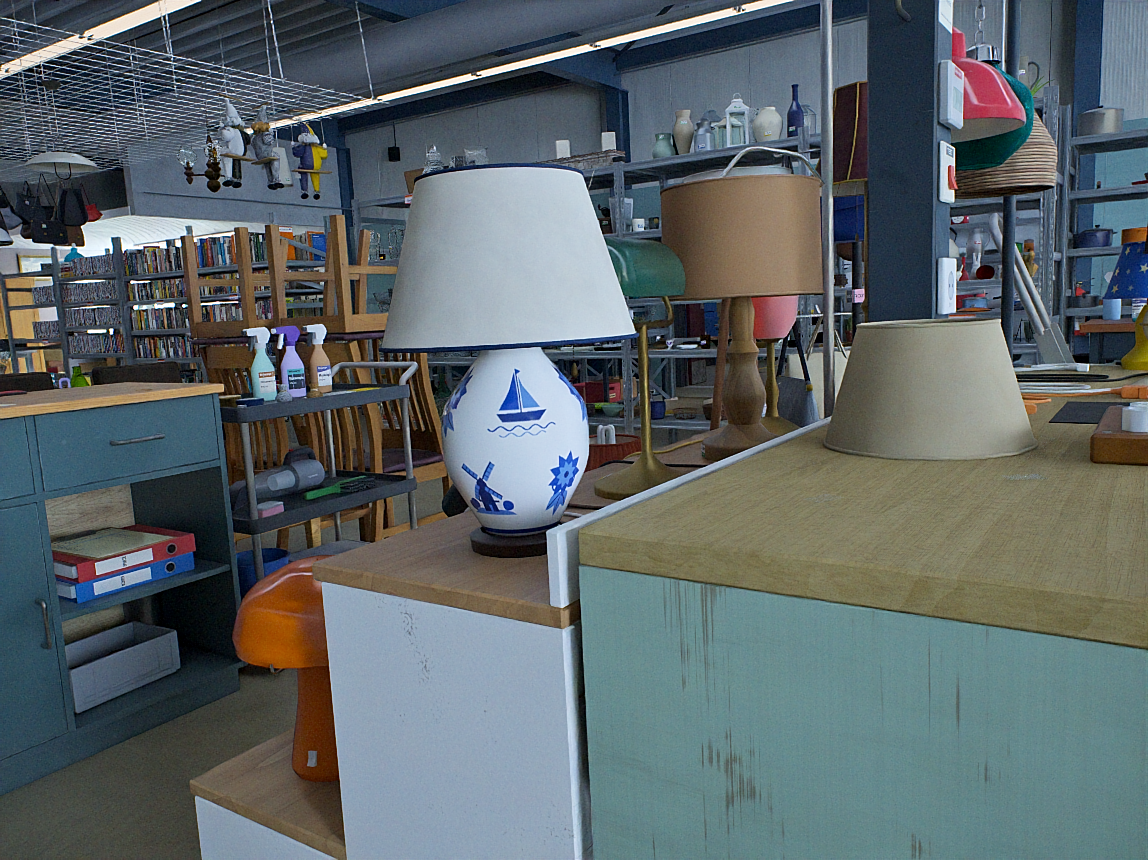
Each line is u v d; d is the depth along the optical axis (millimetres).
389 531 3549
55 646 2119
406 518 4644
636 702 803
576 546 850
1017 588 608
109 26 7228
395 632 973
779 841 741
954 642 637
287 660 1150
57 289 9568
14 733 2053
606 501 1281
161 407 2314
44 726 2106
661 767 798
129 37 9323
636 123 10810
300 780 1247
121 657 2346
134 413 2255
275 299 3505
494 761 916
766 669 724
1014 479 927
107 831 1898
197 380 8431
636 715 805
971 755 642
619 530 800
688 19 7816
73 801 2026
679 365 10871
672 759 790
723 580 734
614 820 837
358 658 1015
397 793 1011
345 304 3289
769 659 721
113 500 2704
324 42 9765
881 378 1097
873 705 677
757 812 749
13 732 2051
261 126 6492
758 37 9708
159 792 2043
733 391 1554
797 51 9604
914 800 670
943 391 1058
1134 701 578
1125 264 1934
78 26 7494
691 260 1455
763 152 5365
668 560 761
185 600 2665
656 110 10636
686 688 770
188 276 3745
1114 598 576
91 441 2169
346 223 13711
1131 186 5439
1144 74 7940
